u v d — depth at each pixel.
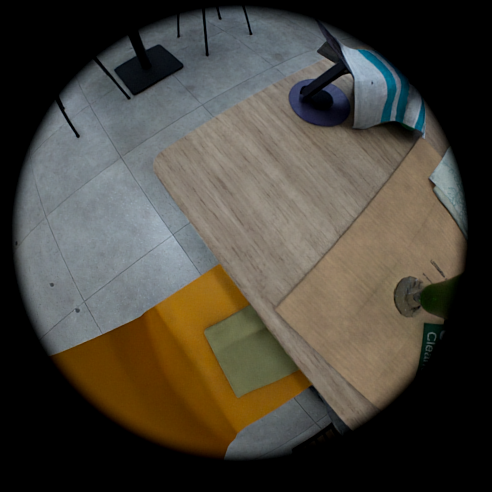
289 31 1.370
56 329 0.930
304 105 0.317
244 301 0.534
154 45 1.350
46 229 1.047
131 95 1.234
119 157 1.133
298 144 0.304
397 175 0.288
